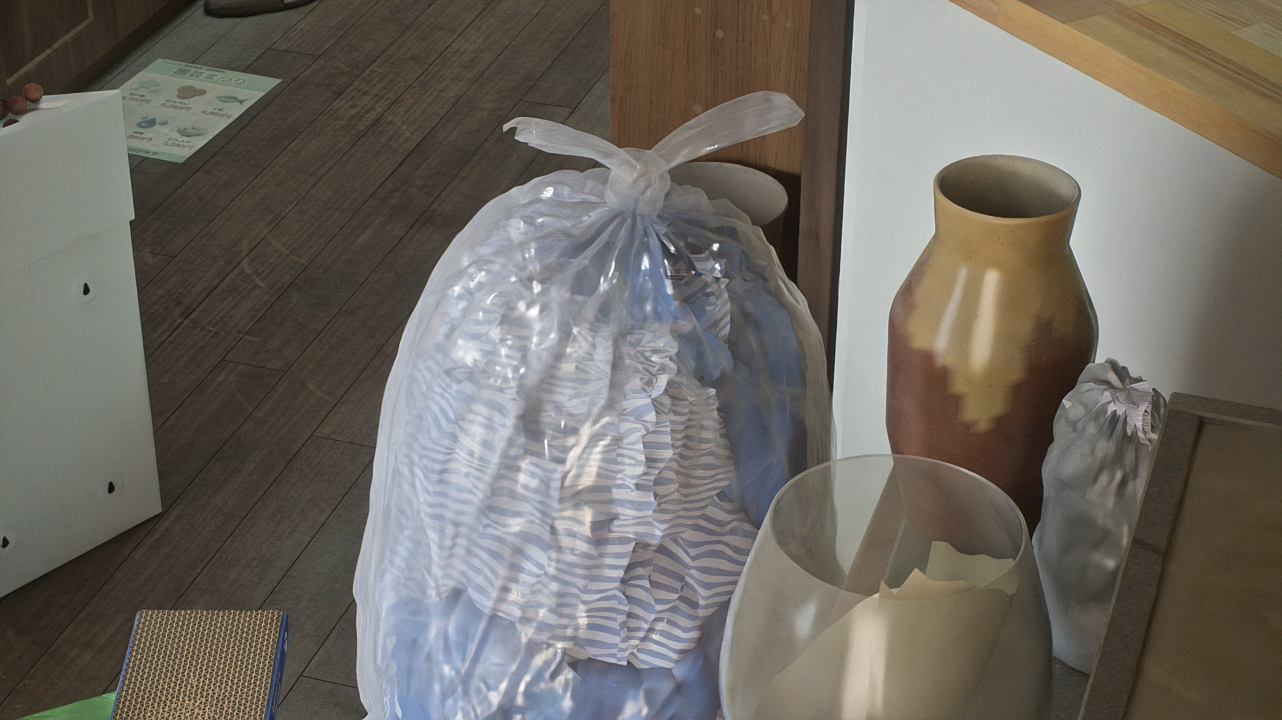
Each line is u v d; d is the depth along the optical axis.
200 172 4.068
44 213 2.863
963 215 1.409
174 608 3.028
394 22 4.621
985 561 1.254
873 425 2.780
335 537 3.163
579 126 4.235
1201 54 2.233
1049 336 1.430
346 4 4.695
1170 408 1.161
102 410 3.053
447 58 4.479
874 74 2.586
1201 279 2.223
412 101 4.317
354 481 3.275
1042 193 1.468
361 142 4.172
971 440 1.457
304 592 3.059
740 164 3.533
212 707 2.050
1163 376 2.307
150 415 3.121
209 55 4.481
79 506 3.082
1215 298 2.213
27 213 2.843
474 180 4.052
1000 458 1.461
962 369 1.433
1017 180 1.474
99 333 3.003
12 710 2.855
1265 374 2.183
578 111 4.287
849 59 3.188
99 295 2.981
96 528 3.119
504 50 4.513
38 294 2.906
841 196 3.295
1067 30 2.291
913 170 2.572
